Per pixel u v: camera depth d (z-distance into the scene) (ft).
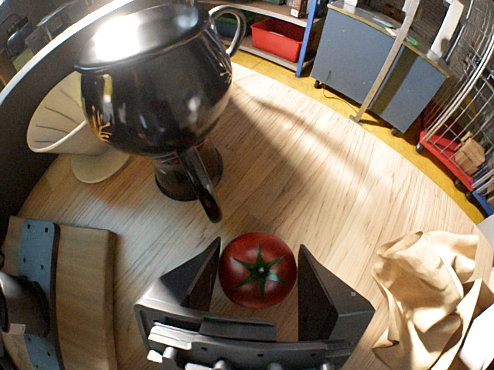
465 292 0.402
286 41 4.890
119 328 0.458
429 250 0.362
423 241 0.373
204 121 0.326
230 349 0.192
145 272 0.548
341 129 0.803
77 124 0.651
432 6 5.704
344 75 4.378
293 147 0.753
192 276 0.324
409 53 2.852
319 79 4.940
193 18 0.266
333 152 0.750
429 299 0.375
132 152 0.323
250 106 0.840
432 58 2.604
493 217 2.450
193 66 0.275
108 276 0.500
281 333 0.483
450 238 0.501
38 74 0.441
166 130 0.297
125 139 0.294
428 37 7.712
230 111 0.825
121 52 0.224
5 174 0.465
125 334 0.452
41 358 0.256
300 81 5.473
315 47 6.528
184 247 0.589
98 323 0.409
